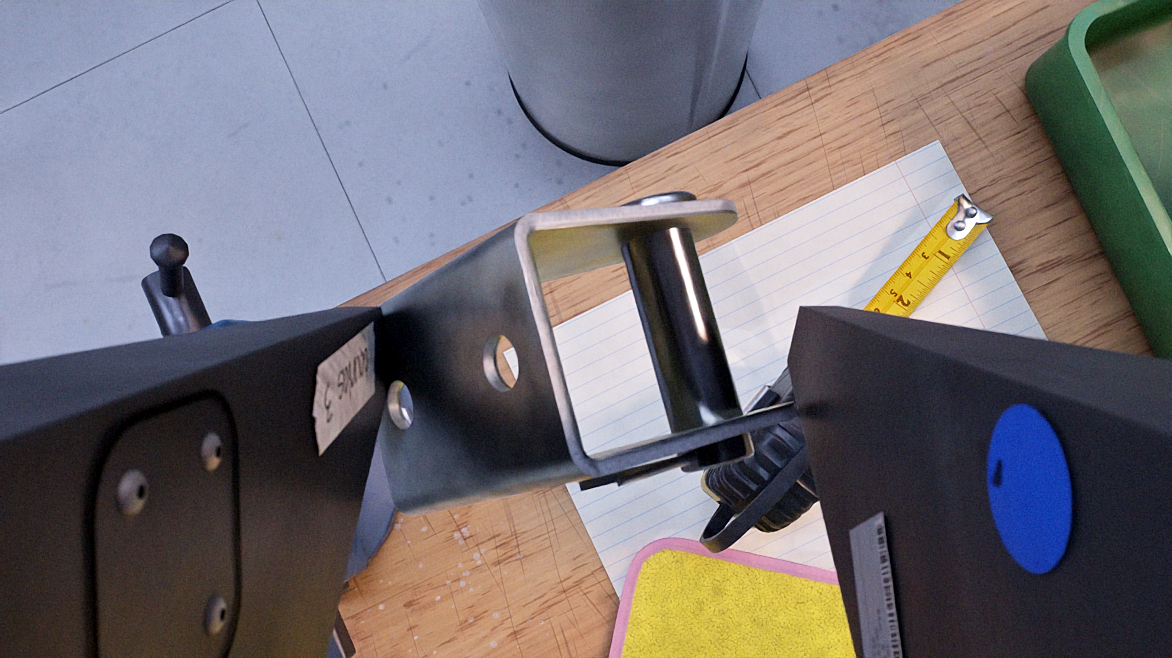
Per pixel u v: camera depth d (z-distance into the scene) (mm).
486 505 376
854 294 373
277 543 78
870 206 376
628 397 376
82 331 1280
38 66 1319
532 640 370
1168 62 371
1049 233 371
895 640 79
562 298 382
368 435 109
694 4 764
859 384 90
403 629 374
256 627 73
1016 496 57
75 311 1283
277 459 78
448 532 376
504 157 1262
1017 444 56
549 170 1256
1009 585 58
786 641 361
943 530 69
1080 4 378
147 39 1311
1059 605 52
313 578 88
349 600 377
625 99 969
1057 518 52
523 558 374
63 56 1318
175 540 59
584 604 370
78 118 1308
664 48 839
